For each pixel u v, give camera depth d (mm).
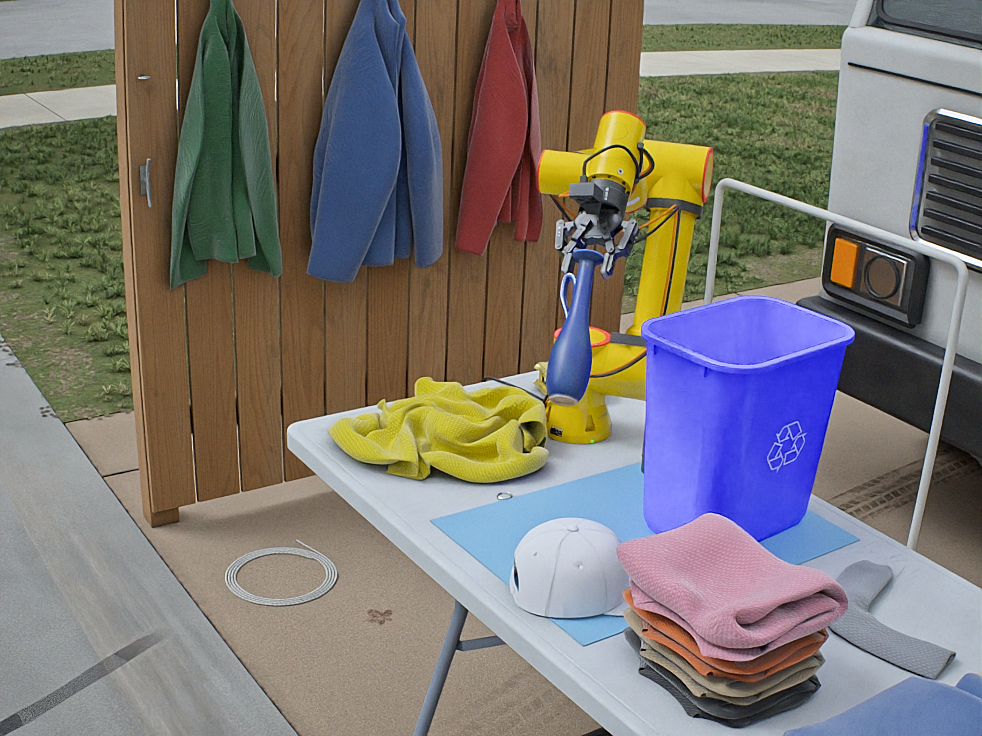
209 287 3407
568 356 1873
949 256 2965
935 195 3274
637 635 1851
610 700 1751
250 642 3079
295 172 3432
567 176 2160
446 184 3724
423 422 2503
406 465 2393
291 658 3026
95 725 2721
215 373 3509
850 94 3488
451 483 2364
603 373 2437
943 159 3239
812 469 2200
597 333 2552
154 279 3306
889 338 3481
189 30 3114
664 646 1775
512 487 2359
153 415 3443
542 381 2783
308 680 2945
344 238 3412
